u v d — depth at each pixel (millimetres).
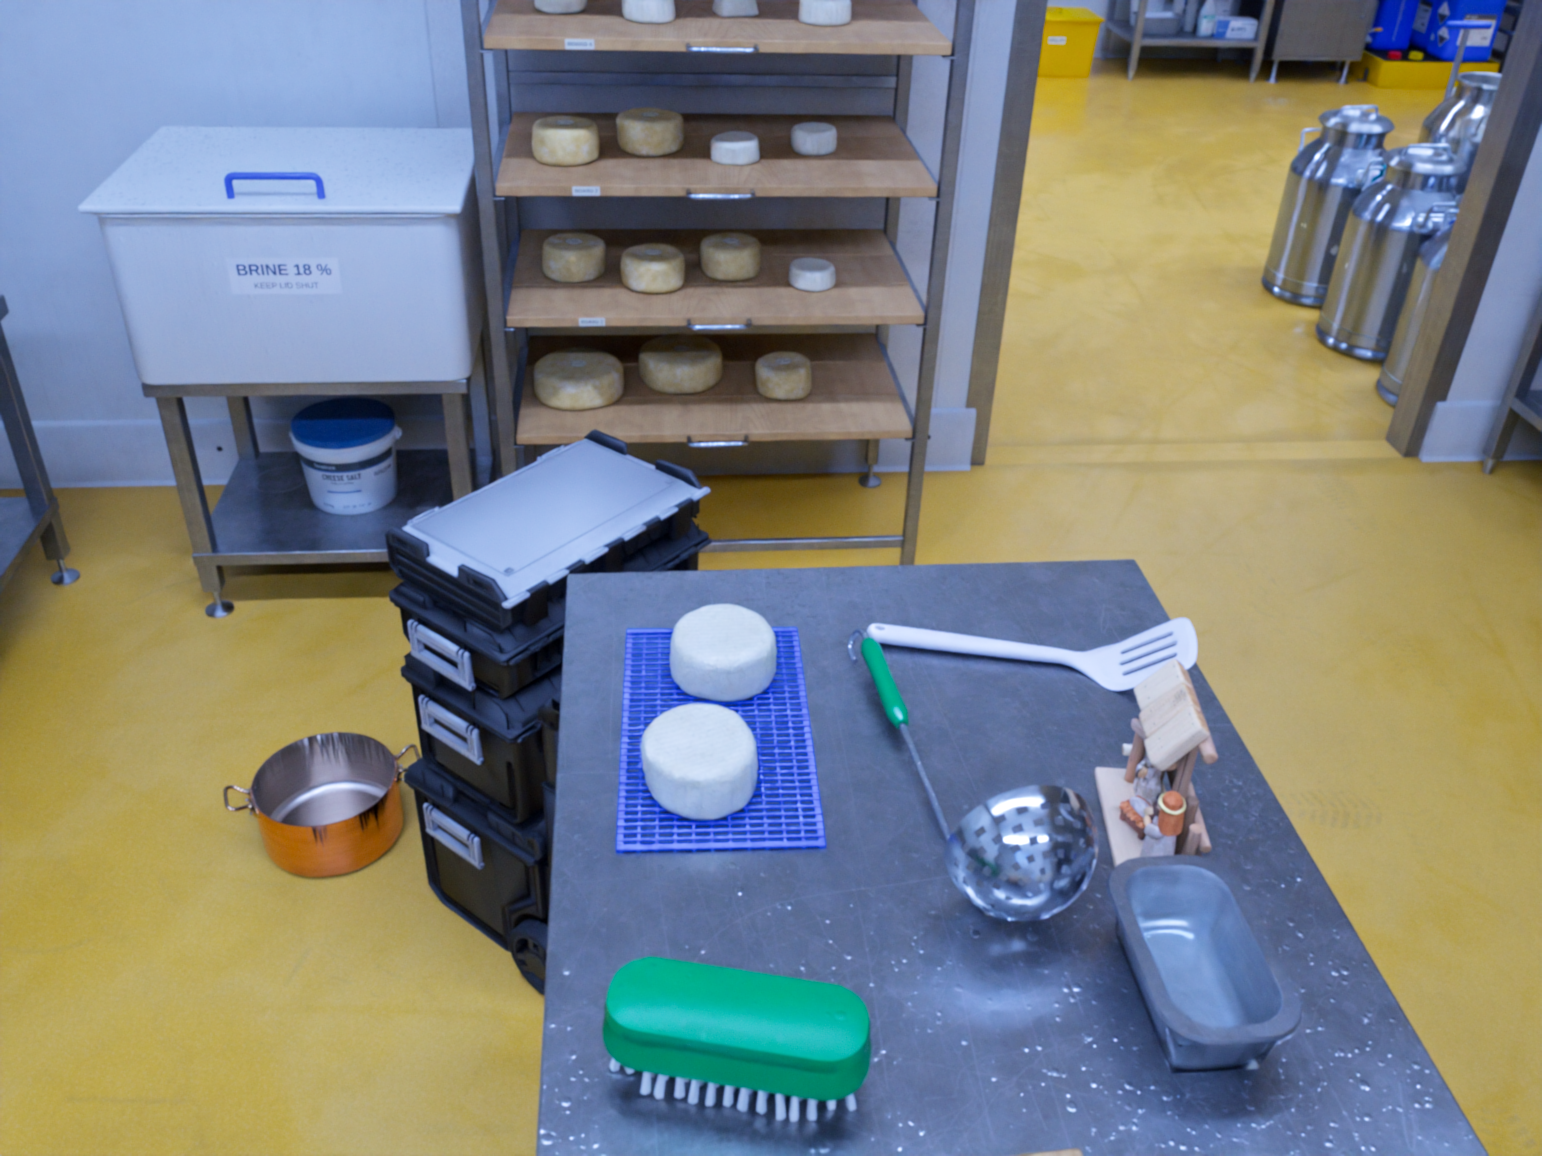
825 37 2388
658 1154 899
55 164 2910
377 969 2104
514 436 2743
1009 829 1017
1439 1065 2023
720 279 2779
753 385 2968
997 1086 953
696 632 1304
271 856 2265
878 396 2943
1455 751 2645
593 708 1291
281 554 2808
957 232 3207
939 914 1087
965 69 2410
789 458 3485
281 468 3104
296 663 2750
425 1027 2017
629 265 2684
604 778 1209
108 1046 1968
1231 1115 940
